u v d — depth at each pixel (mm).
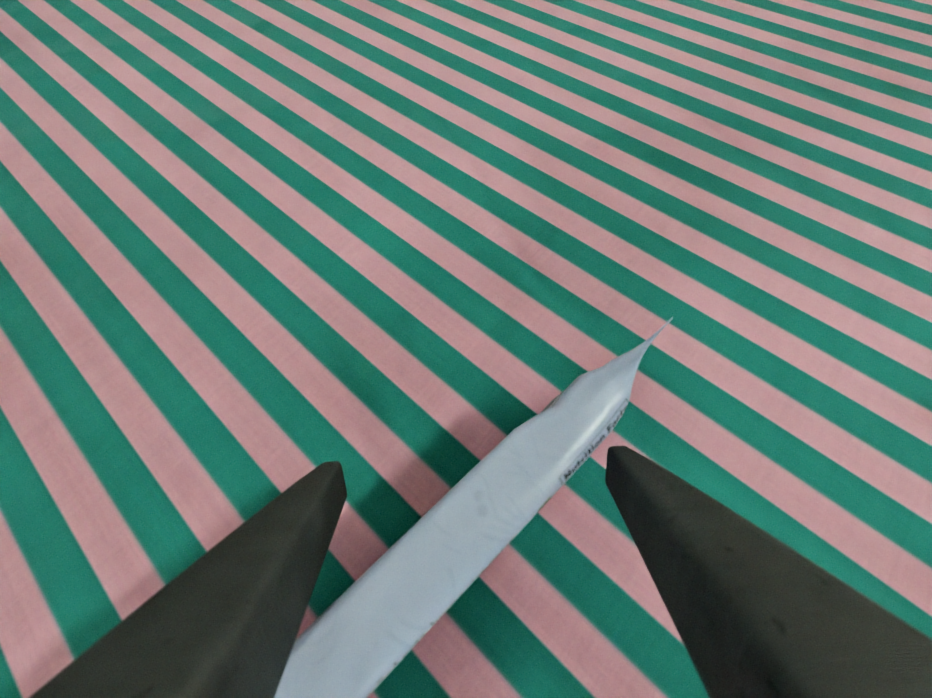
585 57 240
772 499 123
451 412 139
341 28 265
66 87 240
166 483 130
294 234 180
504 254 171
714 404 137
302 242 178
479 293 162
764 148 198
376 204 188
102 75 246
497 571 116
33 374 151
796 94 217
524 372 145
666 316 154
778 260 165
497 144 205
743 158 195
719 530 61
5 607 116
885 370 141
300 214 186
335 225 182
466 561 71
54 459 135
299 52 252
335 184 195
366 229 180
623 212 181
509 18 264
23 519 127
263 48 256
